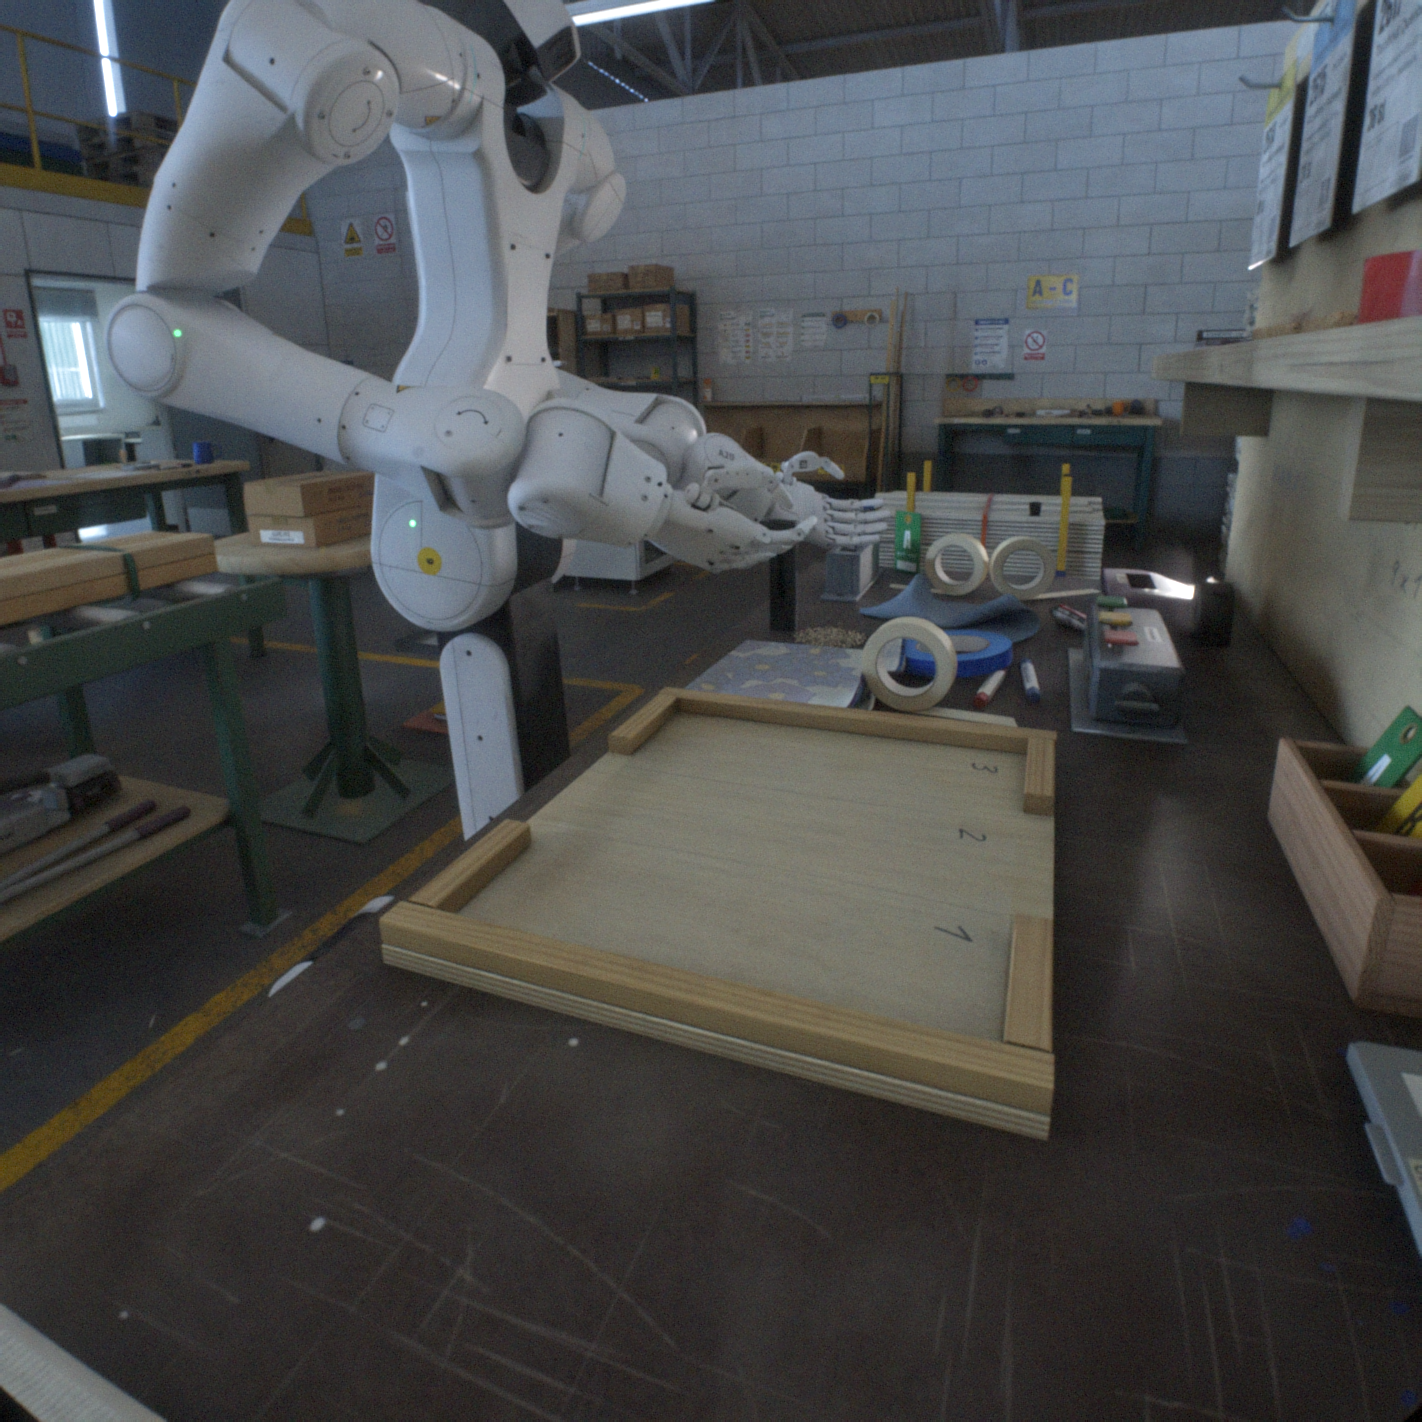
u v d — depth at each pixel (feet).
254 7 2.022
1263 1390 0.861
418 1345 0.933
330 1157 1.172
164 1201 1.104
